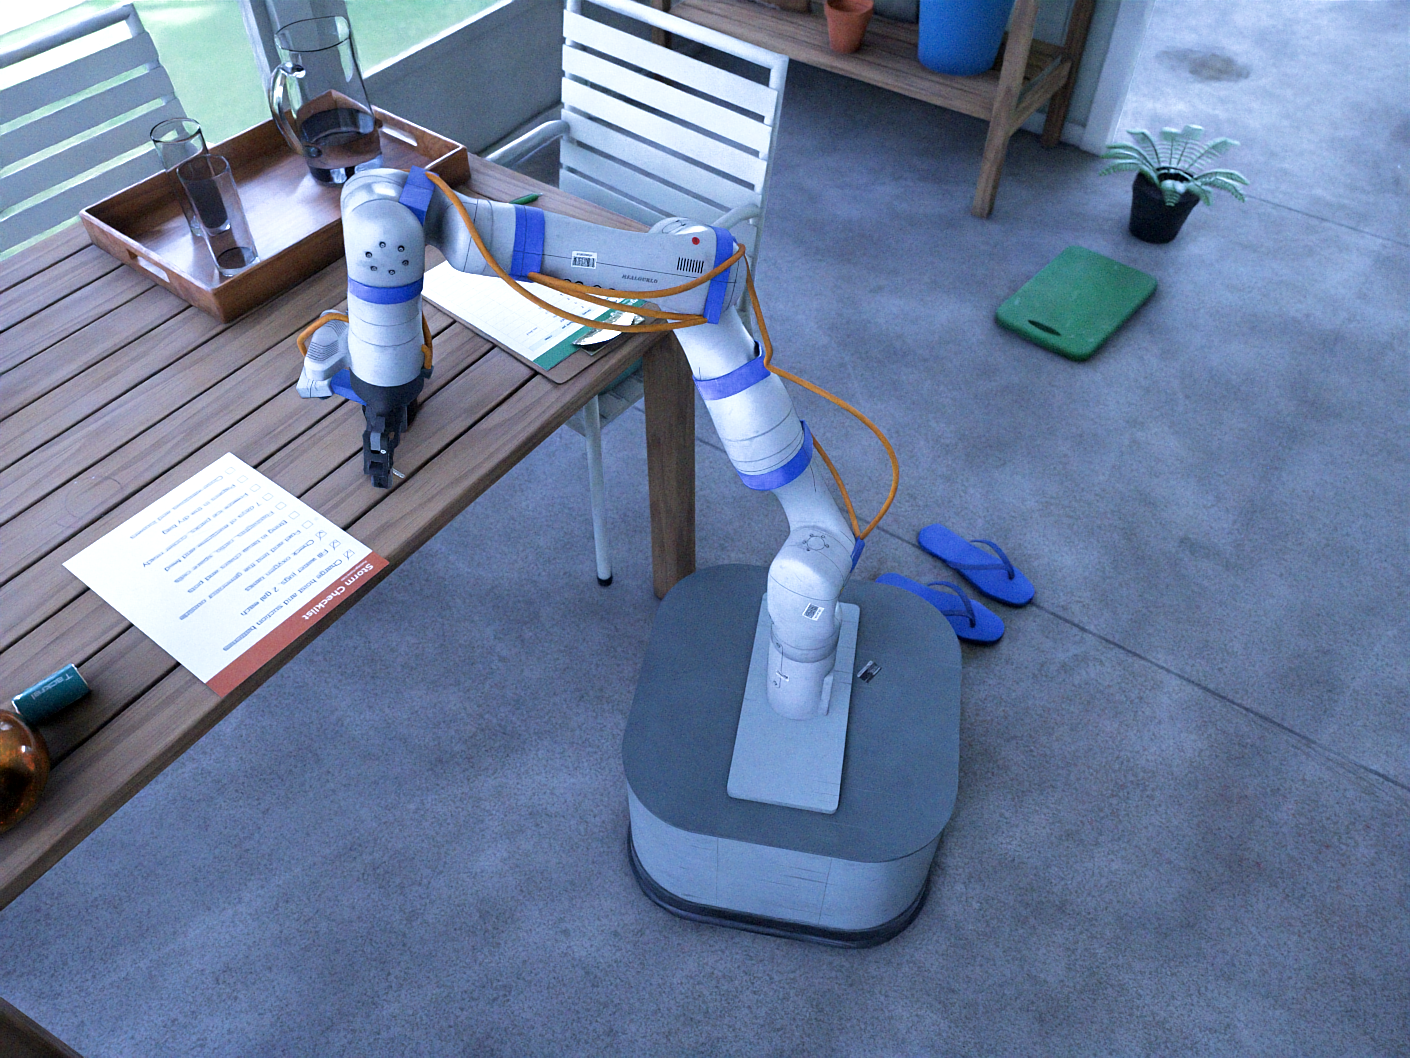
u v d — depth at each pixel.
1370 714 1.916
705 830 1.450
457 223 1.006
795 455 1.246
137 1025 1.571
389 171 0.998
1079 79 3.083
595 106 2.010
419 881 1.714
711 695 1.590
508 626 2.042
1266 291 2.729
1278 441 2.372
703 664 1.626
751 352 1.214
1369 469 2.315
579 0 1.938
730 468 2.317
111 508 1.240
